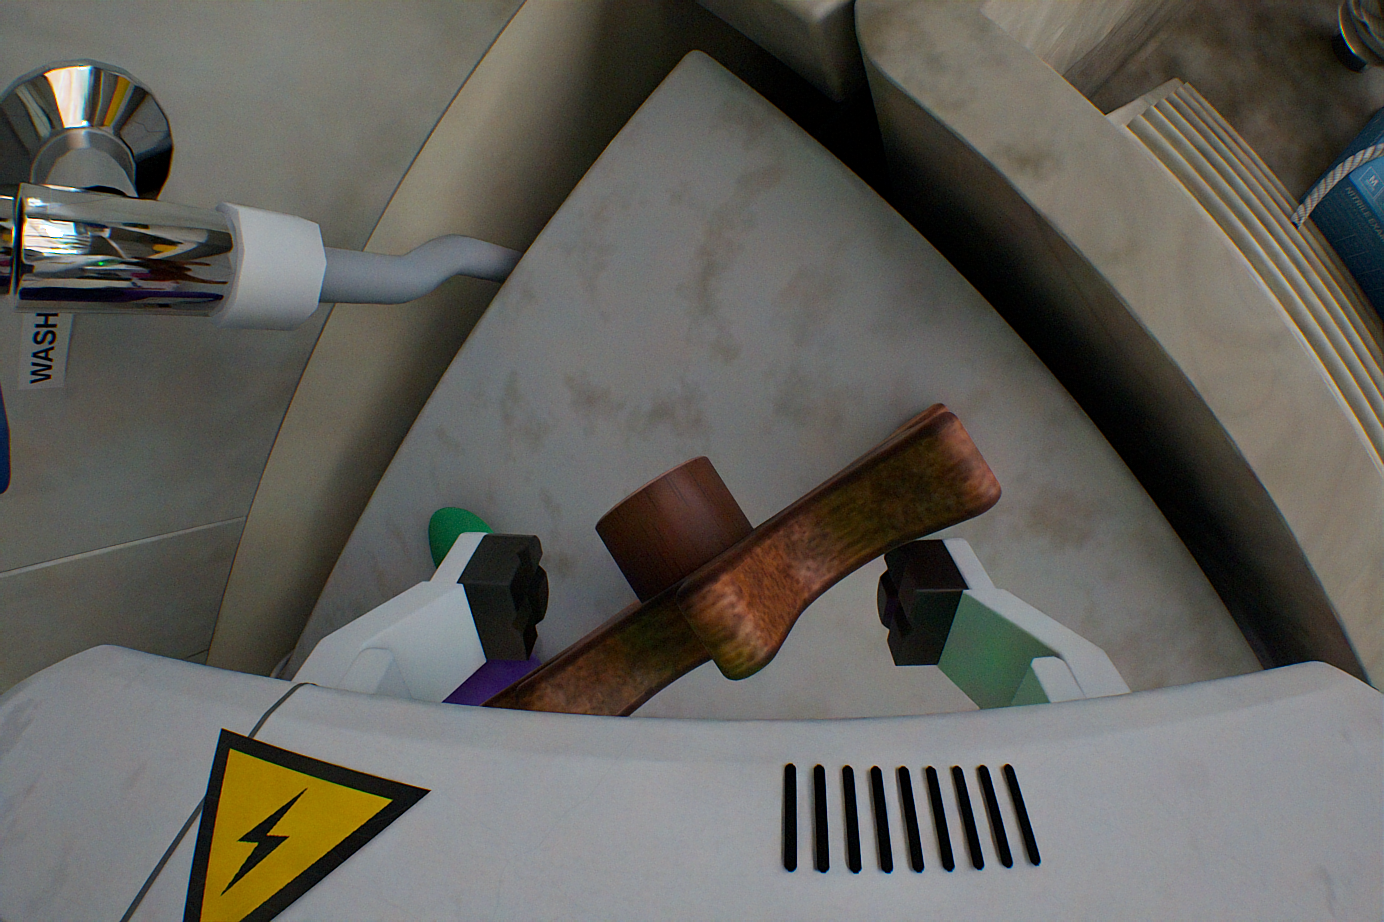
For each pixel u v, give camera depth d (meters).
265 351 0.201
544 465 0.229
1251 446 0.116
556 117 0.228
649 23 0.214
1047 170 0.124
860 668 0.196
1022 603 0.082
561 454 0.225
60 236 0.070
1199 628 0.151
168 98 0.102
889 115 0.160
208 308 0.110
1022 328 0.245
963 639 0.088
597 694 0.097
